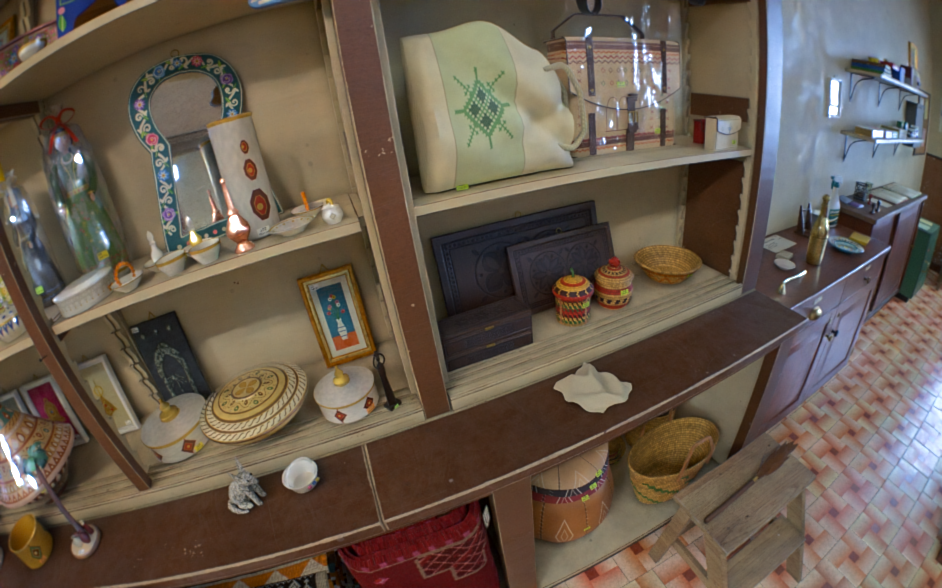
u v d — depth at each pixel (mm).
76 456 778
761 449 1122
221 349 943
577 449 792
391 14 753
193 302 864
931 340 1866
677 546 1150
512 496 836
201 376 911
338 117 807
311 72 752
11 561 474
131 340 814
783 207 1591
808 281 1242
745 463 1094
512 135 726
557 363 969
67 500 646
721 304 1143
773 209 1564
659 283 1212
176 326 852
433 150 693
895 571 894
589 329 1051
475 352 974
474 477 750
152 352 844
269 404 785
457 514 808
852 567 999
